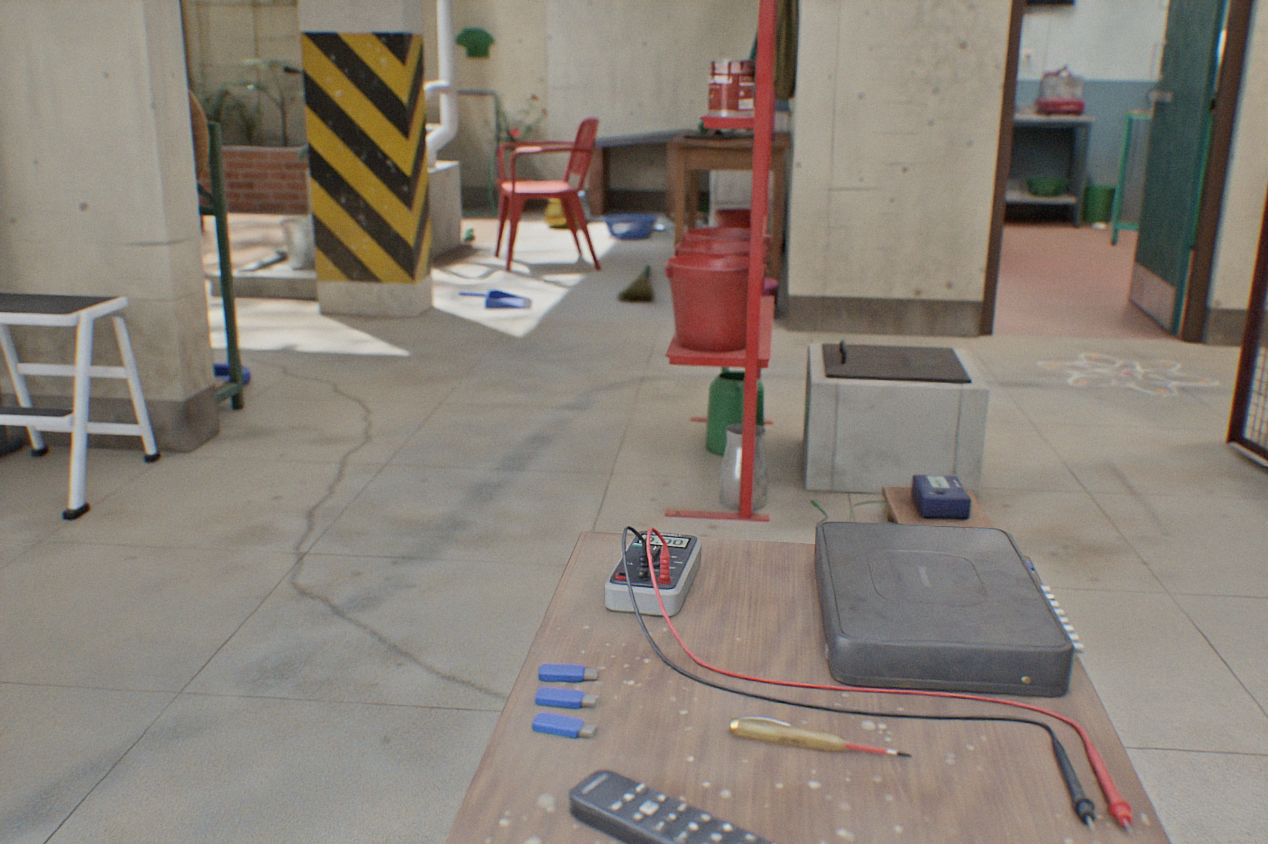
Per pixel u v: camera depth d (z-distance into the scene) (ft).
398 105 16.429
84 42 10.202
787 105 22.527
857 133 15.728
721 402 11.109
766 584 4.033
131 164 10.461
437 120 30.291
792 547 4.345
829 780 2.928
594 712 3.226
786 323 16.582
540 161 30.256
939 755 3.038
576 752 3.038
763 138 8.805
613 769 2.966
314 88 16.510
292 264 20.306
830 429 10.171
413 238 16.981
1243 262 15.573
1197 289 15.901
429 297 17.897
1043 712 3.236
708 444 11.350
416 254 17.156
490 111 30.056
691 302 9.459
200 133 11.743
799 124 15.789
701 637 3.655
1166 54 17.528
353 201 16.901
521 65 29.633
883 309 16.348
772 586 4.017
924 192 15.834
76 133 10.444
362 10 16.123
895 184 15.852
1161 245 17.166
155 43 10.274
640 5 28.865
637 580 3.802
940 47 15.293
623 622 3.749
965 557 3.894
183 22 30.403
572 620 3.759
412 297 17.198
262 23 30.154
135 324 10.895
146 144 10.391
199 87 30.834
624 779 2.822
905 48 15.351
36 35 10.238
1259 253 10.901
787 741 3.059
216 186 11.952
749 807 2.818
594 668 3.420
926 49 15.322
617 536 4.433
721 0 28.595
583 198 27.647
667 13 28.838
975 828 2.748
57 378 11.154
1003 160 15.746
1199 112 15.697
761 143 8.817
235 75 30.623
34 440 11.019
